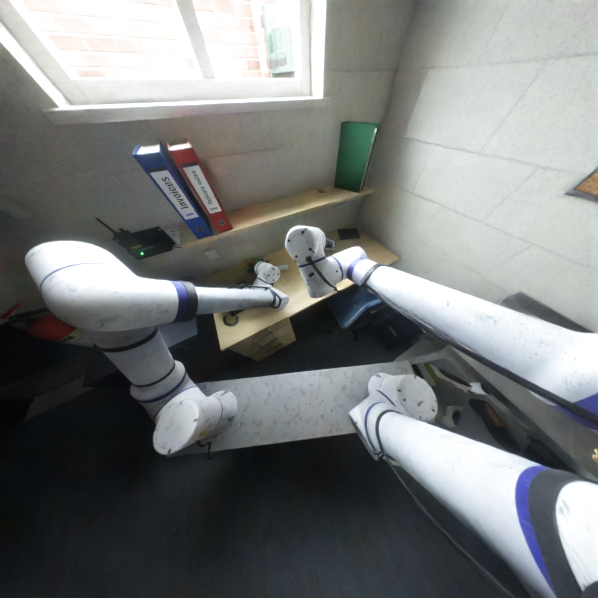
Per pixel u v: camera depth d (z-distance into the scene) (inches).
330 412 29.46
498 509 6.30
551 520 5.04
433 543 32.92
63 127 17.83
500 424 36.86
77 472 39.58
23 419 46.09
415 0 24.53
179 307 13.14
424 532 33.74
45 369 43.83
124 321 10.28
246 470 39.48
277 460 40.49
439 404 40.29
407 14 25.21
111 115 18.14
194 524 34.67
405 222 41.53
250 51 64.07
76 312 8.80
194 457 40.97
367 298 49.52
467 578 30.55
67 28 45.76
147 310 11.13
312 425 28.36
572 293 23.64
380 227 49.30
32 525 34.81
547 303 26.20
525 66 19.47
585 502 4.87
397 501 36.30
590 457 17.11
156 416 21.20
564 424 18.78
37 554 32.62
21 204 20.08
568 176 20.09
